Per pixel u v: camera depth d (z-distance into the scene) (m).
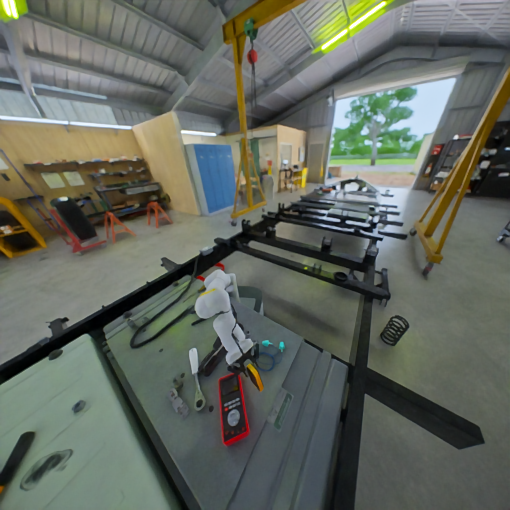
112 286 2.042
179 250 2.816
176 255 2.669
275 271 2.193
